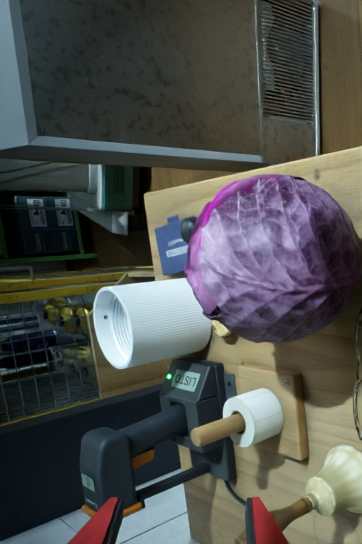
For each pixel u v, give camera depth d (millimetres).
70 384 1983
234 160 1446
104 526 181
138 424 701
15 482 983
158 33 1235
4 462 967
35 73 1062
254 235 427
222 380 740
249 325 459
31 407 1844
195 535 891
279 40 1510
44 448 1017
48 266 3074
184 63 1294
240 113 1436
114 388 1688
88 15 1118
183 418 735
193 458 815
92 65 1139
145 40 1215
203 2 1306
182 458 872
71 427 1051
